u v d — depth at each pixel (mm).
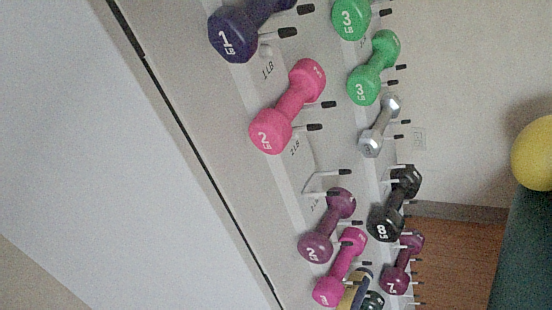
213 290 752
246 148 615
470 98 1879
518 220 1628
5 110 554
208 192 562
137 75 456
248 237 649
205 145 544
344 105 874
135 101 476
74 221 707
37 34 454
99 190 622
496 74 1780
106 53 442
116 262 775
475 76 1808
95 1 415
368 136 905
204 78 531
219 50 512
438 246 2294
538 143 1527
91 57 452
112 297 899
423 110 1980
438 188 2281
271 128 568
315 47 745
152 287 812
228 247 635
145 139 515
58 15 429
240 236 634
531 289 1435
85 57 455
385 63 904
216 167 566
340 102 856
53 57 468
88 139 546
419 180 1149
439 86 1880
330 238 849
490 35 1688
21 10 440
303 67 635
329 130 831
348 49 827
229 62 520
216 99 552
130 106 484
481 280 2125
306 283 841
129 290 850
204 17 522
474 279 2134
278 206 709
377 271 1234
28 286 1465
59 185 642
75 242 761
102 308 960
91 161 577
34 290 1482
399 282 1218
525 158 1560
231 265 671
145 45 458
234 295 744
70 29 436
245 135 609
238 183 609
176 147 509
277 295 756
